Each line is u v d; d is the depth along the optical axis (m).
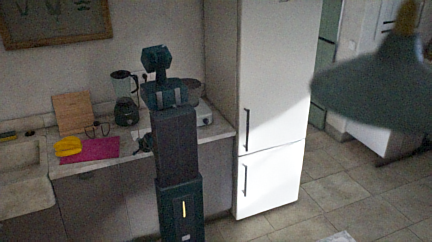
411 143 3.717
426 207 3.273
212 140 2.577
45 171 2.210
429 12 3.795
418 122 0.677
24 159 2.533
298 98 2.725
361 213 3.204
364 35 3.564
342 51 3.813
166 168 1.823
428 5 3.743
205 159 2.682
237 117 2.594
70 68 2.556
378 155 3.710
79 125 2.615
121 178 2.453
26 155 2.526
